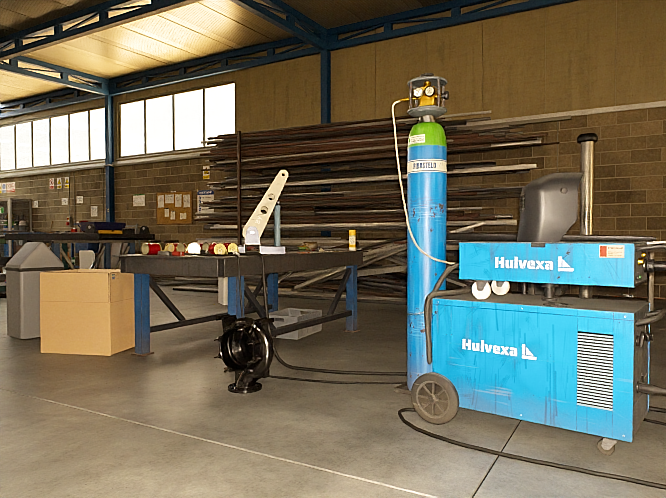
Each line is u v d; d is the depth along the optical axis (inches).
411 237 108.30
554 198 91.44
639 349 85.72
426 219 106.79
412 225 108.52
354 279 196.82
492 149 331.75
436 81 109.51
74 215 572.59
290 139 390.27
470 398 96.25
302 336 184.94
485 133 327.66
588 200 285.19
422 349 107.67
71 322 159.03
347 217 367.26
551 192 91.52
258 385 122.54
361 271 325.50
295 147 386.88
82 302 158.14
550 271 89.44
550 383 87.61
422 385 99.91
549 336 87.55
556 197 91.38
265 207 182.77
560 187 91.33
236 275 138.53
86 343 158.23
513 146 321.15
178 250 154.33
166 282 385.64
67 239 309.88
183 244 152.84
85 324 158.13
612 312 81.73
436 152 106.56
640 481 74.22
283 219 394.45
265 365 118.41
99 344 157.41
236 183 417.82
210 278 377.98
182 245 153.32
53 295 159.97
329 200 374.65
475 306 95.30
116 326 159.62
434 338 100.43
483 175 342.61
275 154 396.97
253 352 117.00
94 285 157.22
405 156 359.70
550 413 87.71
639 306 87.73
